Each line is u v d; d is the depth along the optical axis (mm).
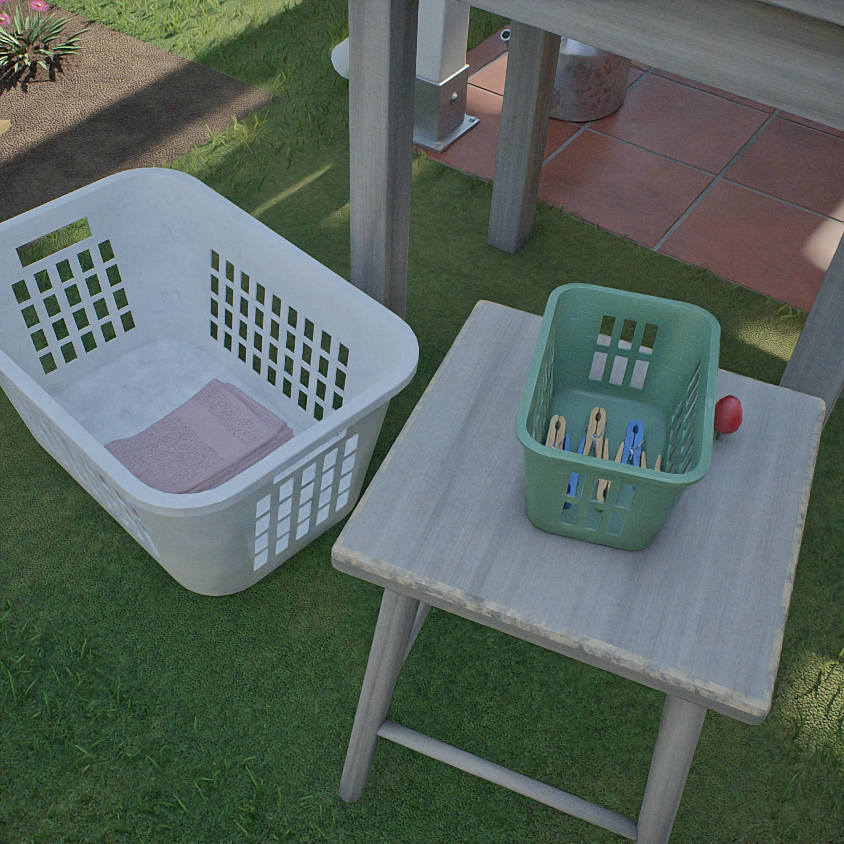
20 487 1378
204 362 1556
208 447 1406
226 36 2310
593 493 821
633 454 839
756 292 1745
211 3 2392
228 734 1145
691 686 712
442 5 1828
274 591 1280
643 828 915
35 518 1343
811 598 1308
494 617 749
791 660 1243
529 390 749
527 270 1758
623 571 773
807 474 852
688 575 773
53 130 2004
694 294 1732
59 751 1122
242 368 1515
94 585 1274
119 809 1081
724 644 733
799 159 2048
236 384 1526
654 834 908
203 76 2178
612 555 783
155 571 1293
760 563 784
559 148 2041
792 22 895
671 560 783
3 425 1455
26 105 2065
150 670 1196
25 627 1229
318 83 2179
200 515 1037
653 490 716
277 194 1885
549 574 768
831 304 1028
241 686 1187
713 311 1703
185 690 1180
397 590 775
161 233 1487
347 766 1054
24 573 1282
